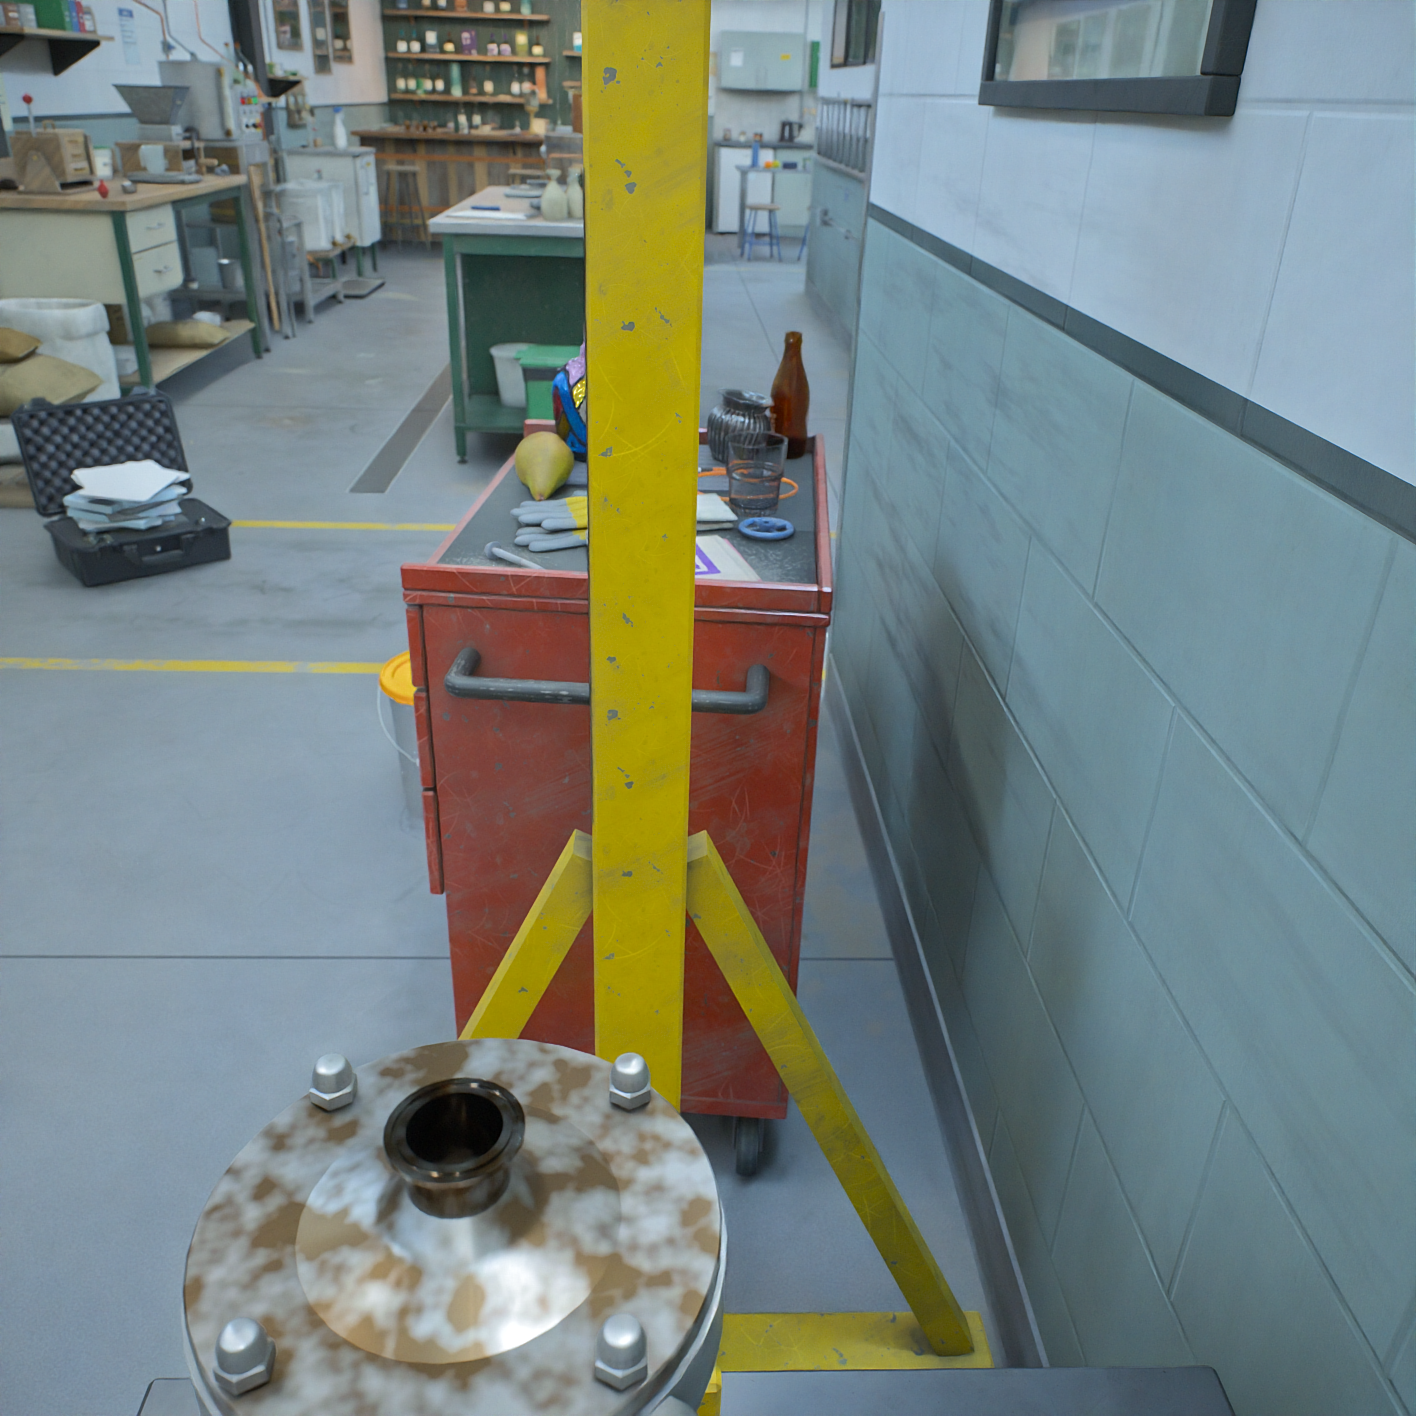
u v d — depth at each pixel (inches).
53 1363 56.24
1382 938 29.03
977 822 65.17
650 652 37.33
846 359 277.96
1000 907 60.70
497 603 52.01
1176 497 40.79
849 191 284.58
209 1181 65.77
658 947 42.39
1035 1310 54.50
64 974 80.46
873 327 98.28
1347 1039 30.43
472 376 205.62
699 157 31.15
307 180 341.06
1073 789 50.41
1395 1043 28.47
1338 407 31.17
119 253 192.44
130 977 80.40
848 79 292.07
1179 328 40.72
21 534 156.25
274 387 234.87
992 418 63.21
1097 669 47.85
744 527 59.01
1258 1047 34.87
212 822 97.40
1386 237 29.21
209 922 85.89
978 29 66.93
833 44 314.58
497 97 507.25
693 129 30.85
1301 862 32.68
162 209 205.75
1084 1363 48.35
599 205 31.58
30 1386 55.22
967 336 68.50
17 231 191.93
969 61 68.79
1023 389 57.93
